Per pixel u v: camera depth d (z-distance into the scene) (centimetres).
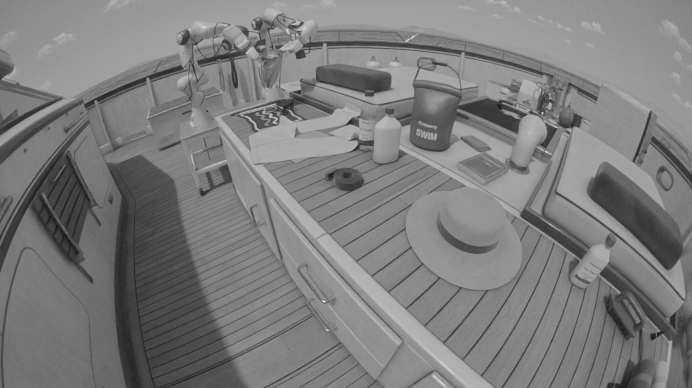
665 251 21.0
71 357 32.6
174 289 107.5
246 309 102.8
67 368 27.5
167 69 256.6
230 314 99.9
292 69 318.8
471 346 35.8
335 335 93.7
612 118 98.8
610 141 105.5
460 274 48.4
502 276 46.5
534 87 199.7
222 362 80.5
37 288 31.5
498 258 49.9
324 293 73.8
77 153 90.0
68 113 81.5
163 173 202.5
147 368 69.8
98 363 45.7
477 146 95.9
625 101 81.7
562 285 41.5
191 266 120.8
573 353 27.2
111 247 107.9
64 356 29.4
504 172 80.6
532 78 292.3
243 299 107.0
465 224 49.5
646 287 26.0
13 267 22.5
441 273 49.5
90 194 94.6
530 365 29.2
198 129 154.2
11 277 20.1
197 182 166.0
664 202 85.5
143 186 186.1
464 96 150.5
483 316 40.3
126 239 133.1
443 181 77.9
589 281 36.6
